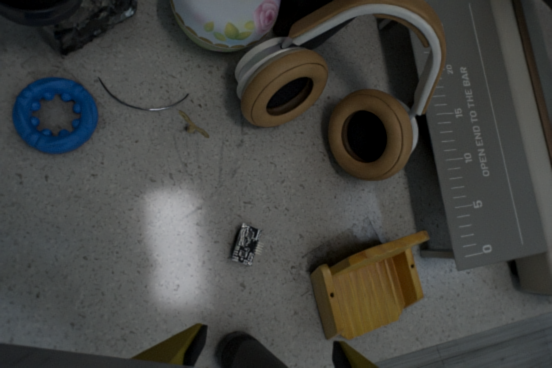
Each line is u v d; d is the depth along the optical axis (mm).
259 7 409
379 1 353
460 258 451
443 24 504
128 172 423
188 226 431
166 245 421
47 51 420
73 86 403
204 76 466
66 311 384
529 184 500
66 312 384
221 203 446
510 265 547
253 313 435
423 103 413
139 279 408
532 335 1654
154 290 410
